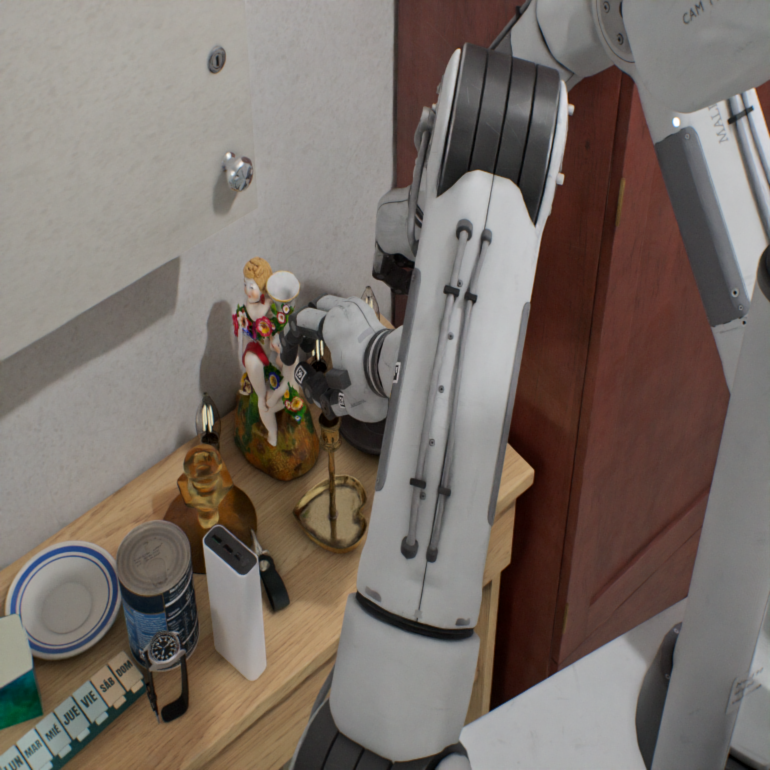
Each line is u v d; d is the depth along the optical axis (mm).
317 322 1360
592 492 1641
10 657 1320
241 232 1571
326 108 1581
